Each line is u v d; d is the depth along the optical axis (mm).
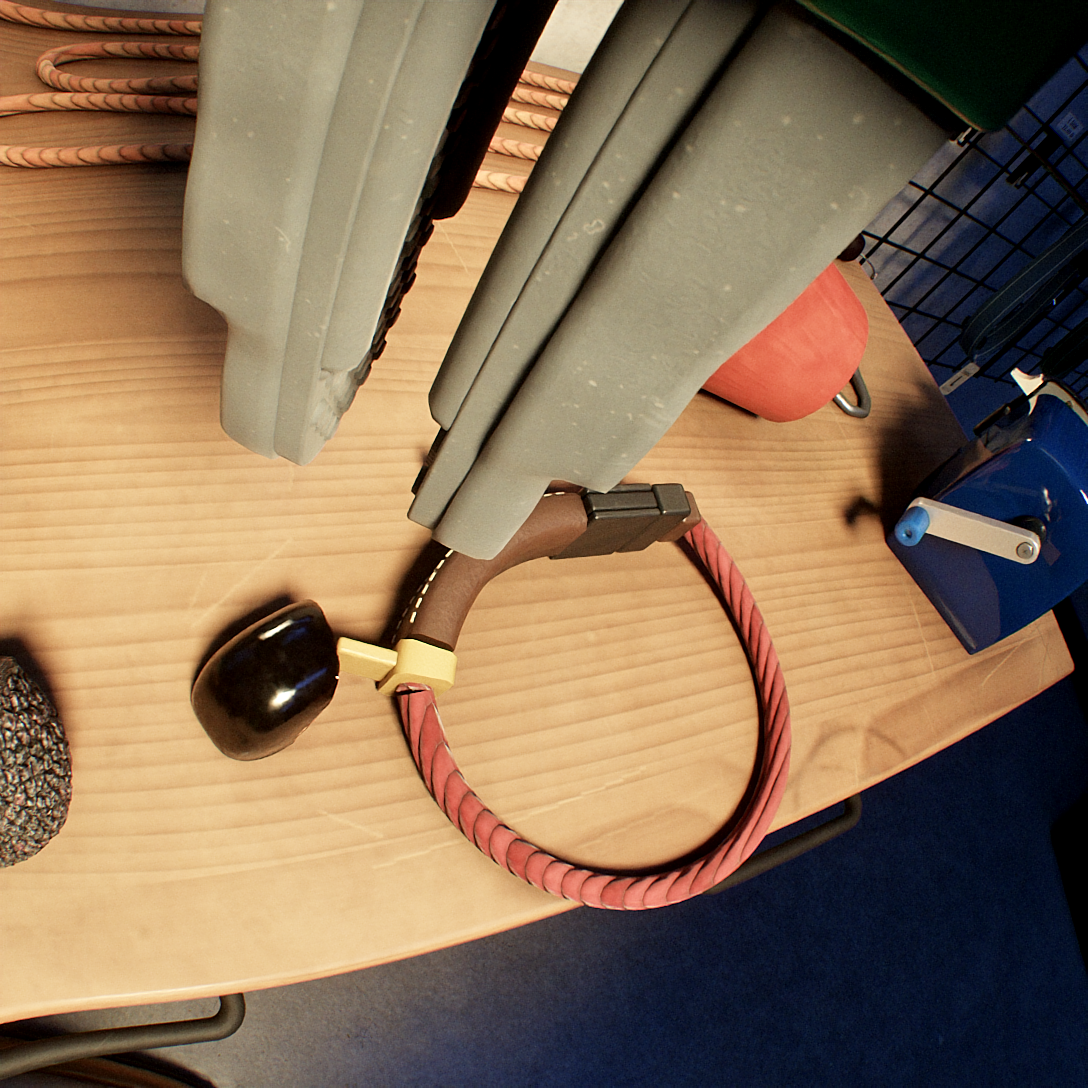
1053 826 1636
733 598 290
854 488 383
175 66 321
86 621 189
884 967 1205
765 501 343
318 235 52
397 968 890
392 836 202
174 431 230
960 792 1519
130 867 165
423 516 81
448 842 208
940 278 904
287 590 223
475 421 65
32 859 151
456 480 73
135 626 196
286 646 188
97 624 191
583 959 1003
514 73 61
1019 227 835
